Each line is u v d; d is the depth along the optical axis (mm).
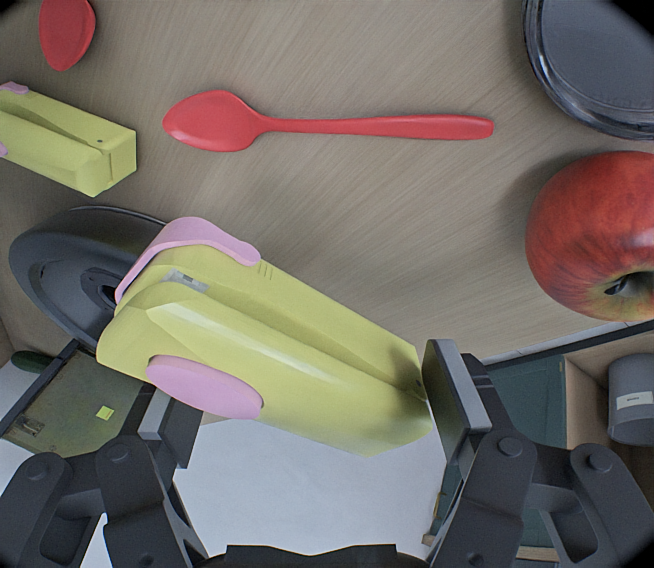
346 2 129
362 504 1215
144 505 72
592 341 1390
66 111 200
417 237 210
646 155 114
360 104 161
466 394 96
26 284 327
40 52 184
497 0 113
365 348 117
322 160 190
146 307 78
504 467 76
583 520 79
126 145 207
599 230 111
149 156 225
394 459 1363
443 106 150
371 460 1313
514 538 59
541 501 80
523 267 202
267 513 1055
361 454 119
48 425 425
